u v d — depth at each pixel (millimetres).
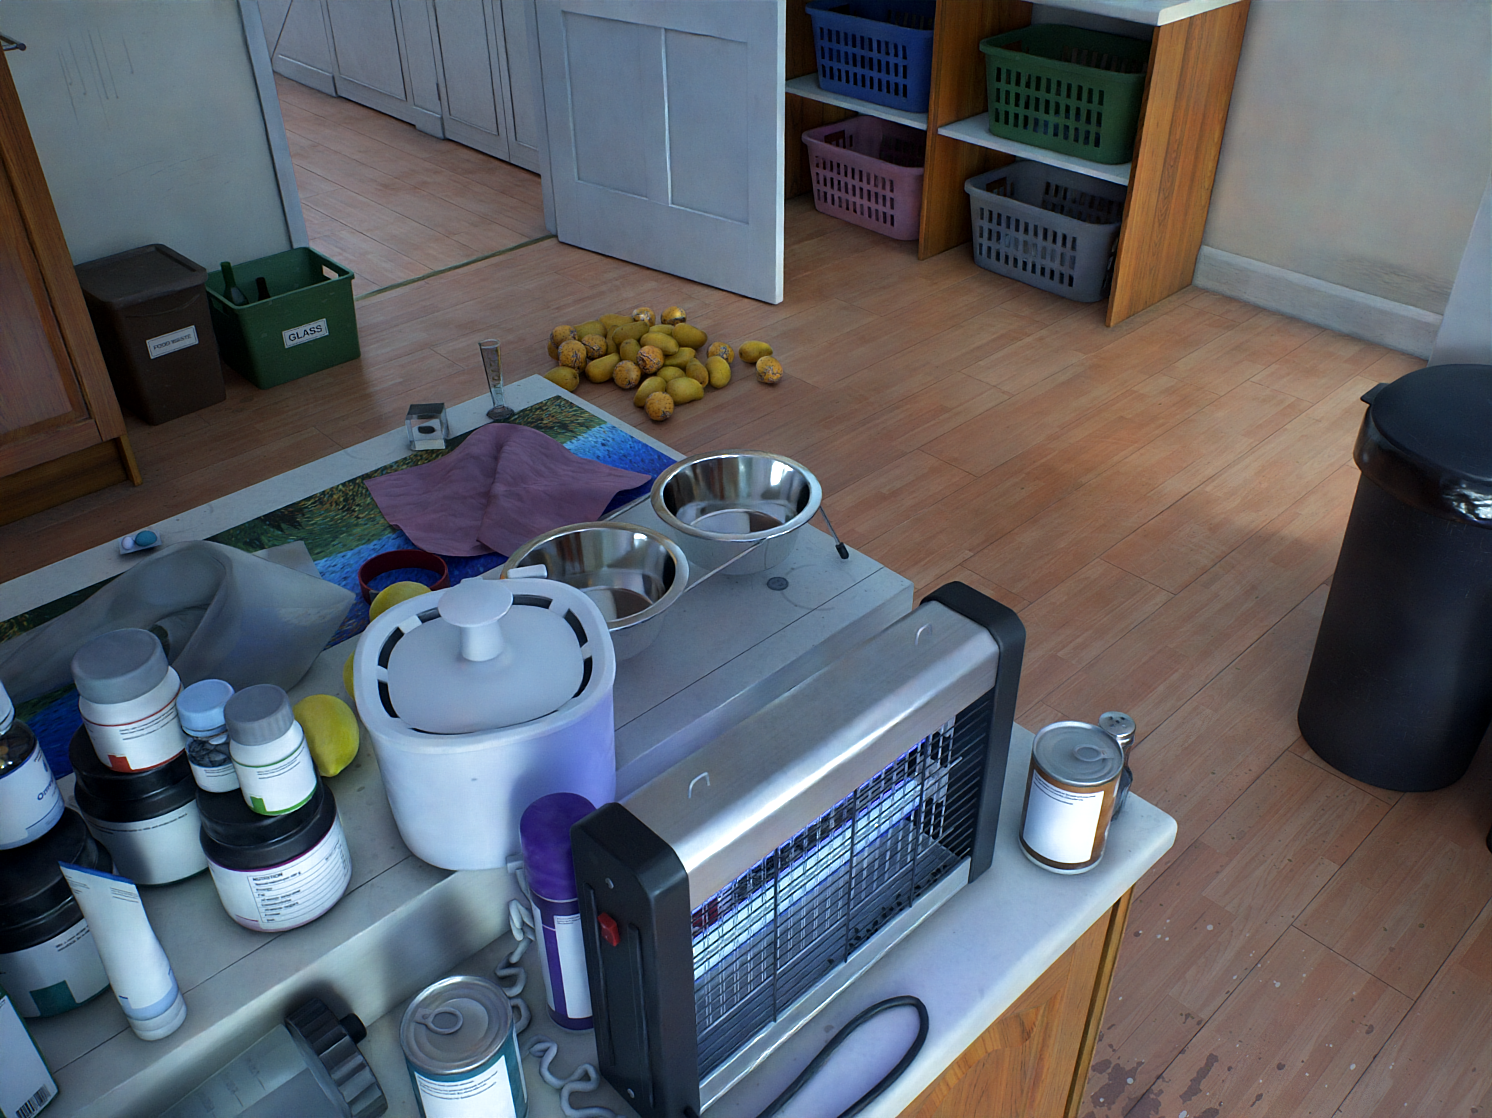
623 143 4108
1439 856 2172
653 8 3773
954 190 4289
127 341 3271
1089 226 3849
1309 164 3729
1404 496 1993
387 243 4495
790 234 4537
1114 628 2687
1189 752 2383
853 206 4632
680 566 1159
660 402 3383
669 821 792
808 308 4020
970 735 978
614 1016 877
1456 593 2032
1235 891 2114
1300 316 3918
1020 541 2954
